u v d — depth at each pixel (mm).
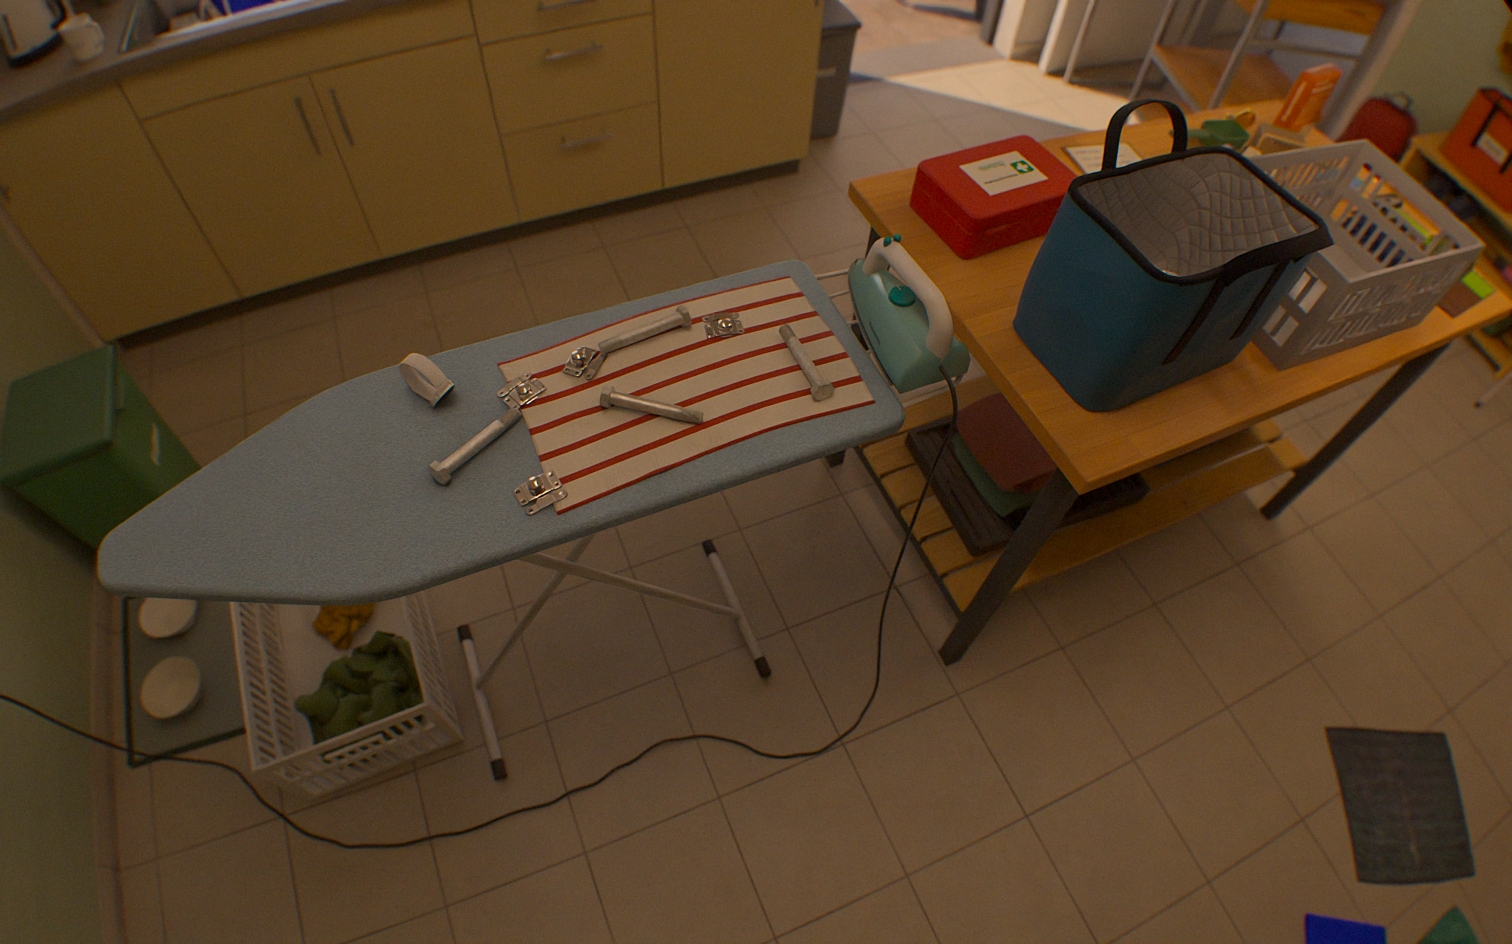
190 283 2172
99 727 1608
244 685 1493
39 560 1586
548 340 1165
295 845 1553
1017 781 1682
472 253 2570
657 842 1594
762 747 1709
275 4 1730
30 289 1821
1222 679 1821
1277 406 1170
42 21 1607
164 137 1824
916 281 1084
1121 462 1097
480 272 2519
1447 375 2436
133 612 1820
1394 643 1879
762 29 2284
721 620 1872
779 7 2245
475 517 992
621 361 1146
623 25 2112
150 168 1866
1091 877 1572
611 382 1123
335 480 1017
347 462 1033
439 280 2495
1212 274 932
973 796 1663
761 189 2802
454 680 1770
